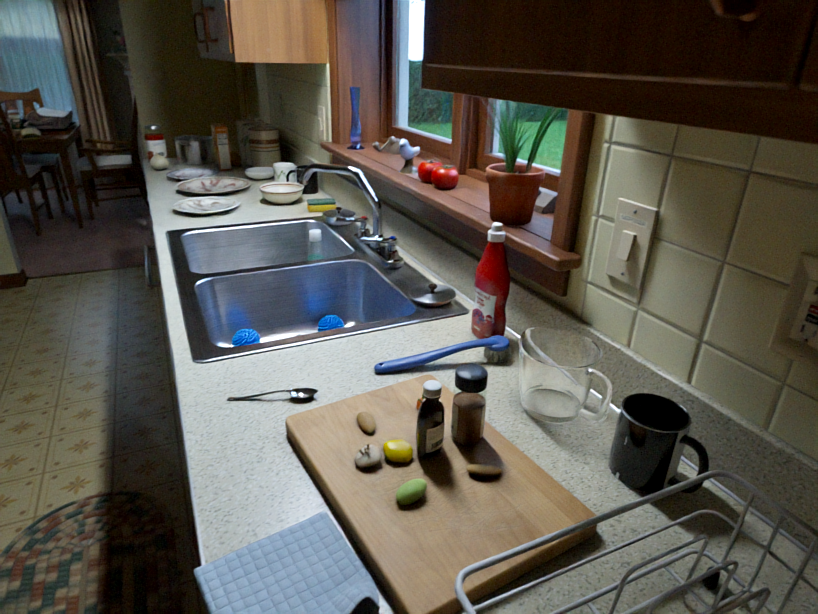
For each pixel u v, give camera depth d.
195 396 0.861
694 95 0.336
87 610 1.504
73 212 5.115
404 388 0.855
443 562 0.564
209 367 0.940
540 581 0.484
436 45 0.585
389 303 1.314
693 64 0.322
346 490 0.653
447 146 1.581
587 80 0.413
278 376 0.919
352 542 0.611
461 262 1.222
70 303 3.311
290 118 2.449
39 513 1.823
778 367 0.623
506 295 0.996
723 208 0.652
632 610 0.518
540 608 0.543
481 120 1.403
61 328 3.016
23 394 2.440
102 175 4.812
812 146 0.555
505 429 0.802
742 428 0.662
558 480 0.708
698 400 0.712
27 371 2.613
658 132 0.717
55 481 1.958
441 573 0.552
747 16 0.287
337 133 1.898
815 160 0.554
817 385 0.587
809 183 0.563
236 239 1.687
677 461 0.679
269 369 0.939
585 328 0.887
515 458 0.712
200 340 1.022
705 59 0.315
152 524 1.780
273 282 1.371
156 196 2.010
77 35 5.480
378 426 0.766
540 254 0.915
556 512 0.629
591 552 0.606
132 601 1.531
